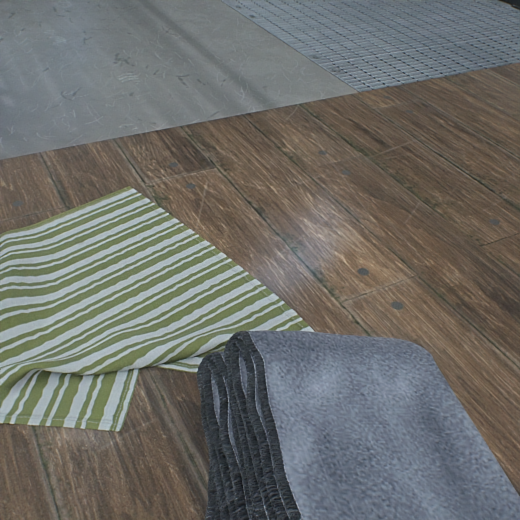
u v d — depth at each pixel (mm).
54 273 633
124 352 535
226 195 767
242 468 354
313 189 787
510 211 768
